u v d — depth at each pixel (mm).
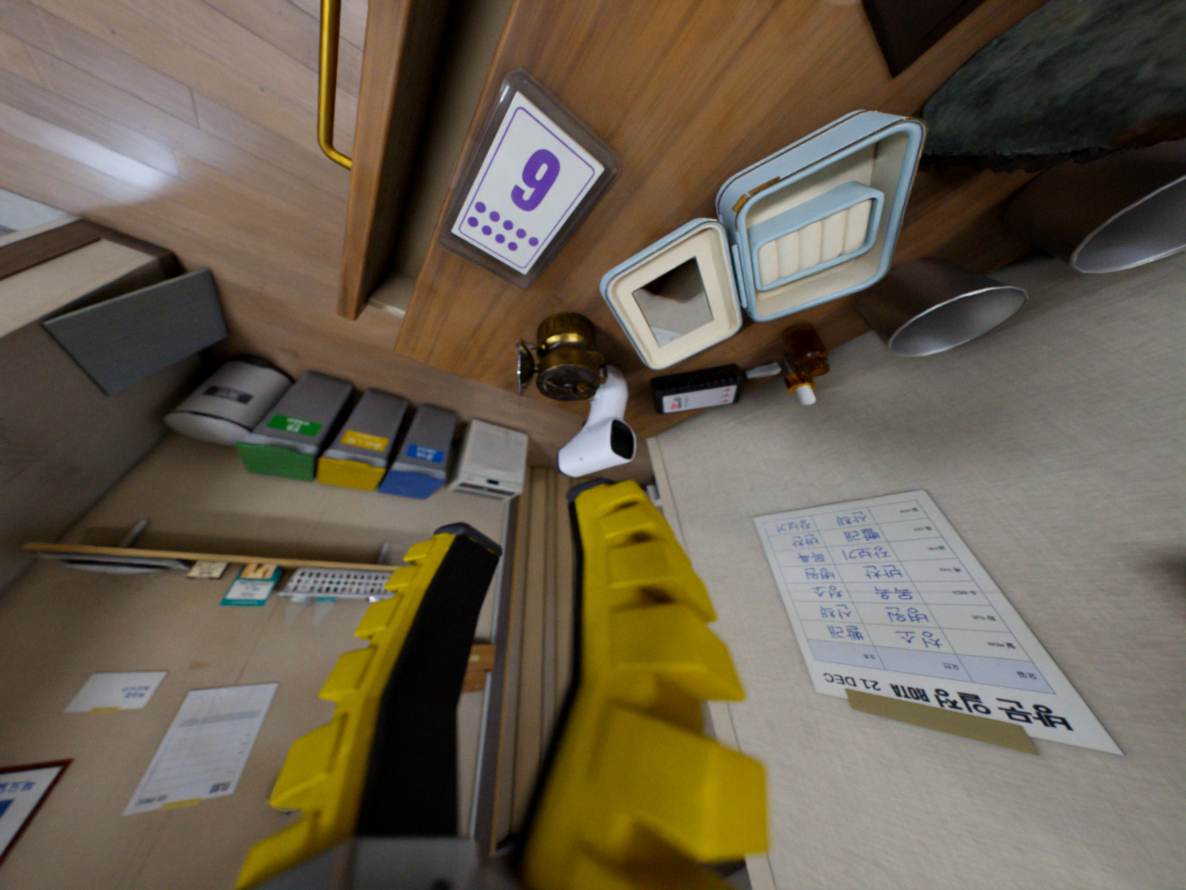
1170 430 180
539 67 162
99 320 780
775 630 293
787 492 328
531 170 189
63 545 837
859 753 227
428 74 212
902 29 149
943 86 165
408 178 275
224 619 1064
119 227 860
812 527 298
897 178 174
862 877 207
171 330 971
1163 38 114
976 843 181
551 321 296
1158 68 113
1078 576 186
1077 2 136
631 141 187
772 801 254
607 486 81
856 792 222
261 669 1044
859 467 288
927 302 222
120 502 1095
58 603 922
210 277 978
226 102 644
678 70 163
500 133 175
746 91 169
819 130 179
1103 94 121
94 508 1058
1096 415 201
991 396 239
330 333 1184
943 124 165
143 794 826
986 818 181
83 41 576
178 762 876
